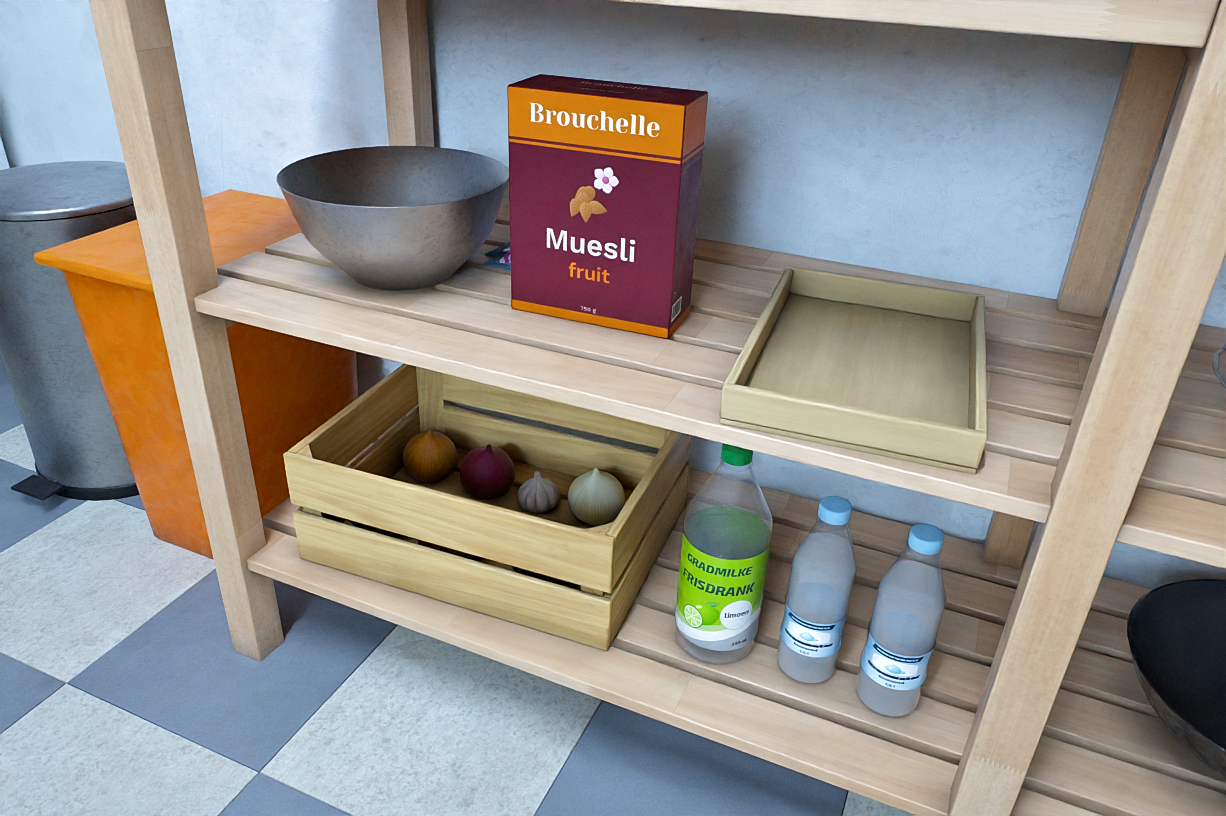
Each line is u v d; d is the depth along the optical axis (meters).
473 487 1.191
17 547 1.357
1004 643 0.725
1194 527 0.640
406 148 1.065
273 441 1.294
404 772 1.034
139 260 1.141
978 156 1.006
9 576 1.300
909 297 0.939
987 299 1.001
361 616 1.252
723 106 1.097
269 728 1.081
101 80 1.495
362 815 0.984
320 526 1.065
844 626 1.034
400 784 1.020
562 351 0.867
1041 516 0.663
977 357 0.791
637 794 1.019
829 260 1.094
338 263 0.937
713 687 0.948
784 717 0.916
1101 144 0.953
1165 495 0.674
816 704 0.932
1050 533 0.655
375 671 1.165
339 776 1.026
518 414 1.257
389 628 1.234
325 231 0.895
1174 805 0.840
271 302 0.930
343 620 1.244
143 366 1.189
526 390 0.808
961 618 1.052
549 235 0.880
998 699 0.735
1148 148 0.882
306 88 1.335
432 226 0.889
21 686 1.125
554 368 0.822
